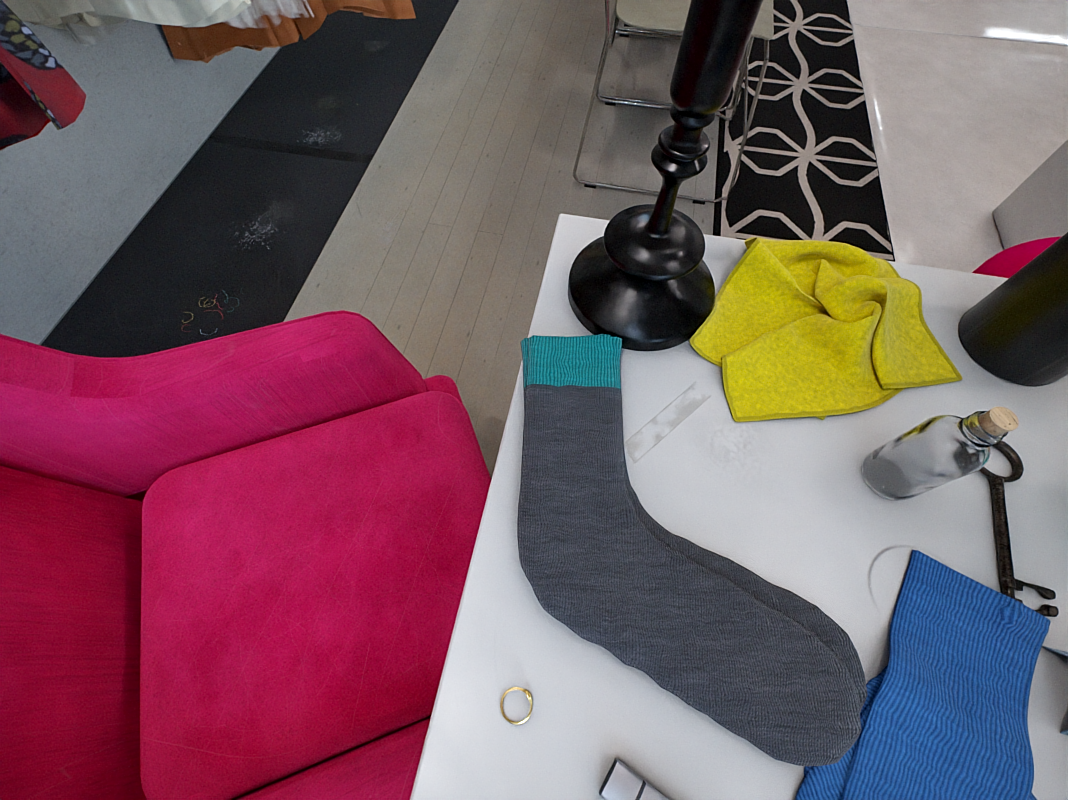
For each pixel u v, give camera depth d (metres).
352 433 0.689
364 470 0.660
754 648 0.294
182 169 1.656
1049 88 1.861
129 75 1.431
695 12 0.243
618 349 0.394
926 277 0.450
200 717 0.526
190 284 1.415
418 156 1.685
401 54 1.971
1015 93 1.846
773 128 1.746
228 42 1.523
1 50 0.703
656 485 0.358
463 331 1.342
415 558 0.603
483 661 0.305
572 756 0.282
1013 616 0.306
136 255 1.467
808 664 0.290
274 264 1.450
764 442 0.374
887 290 0.389
